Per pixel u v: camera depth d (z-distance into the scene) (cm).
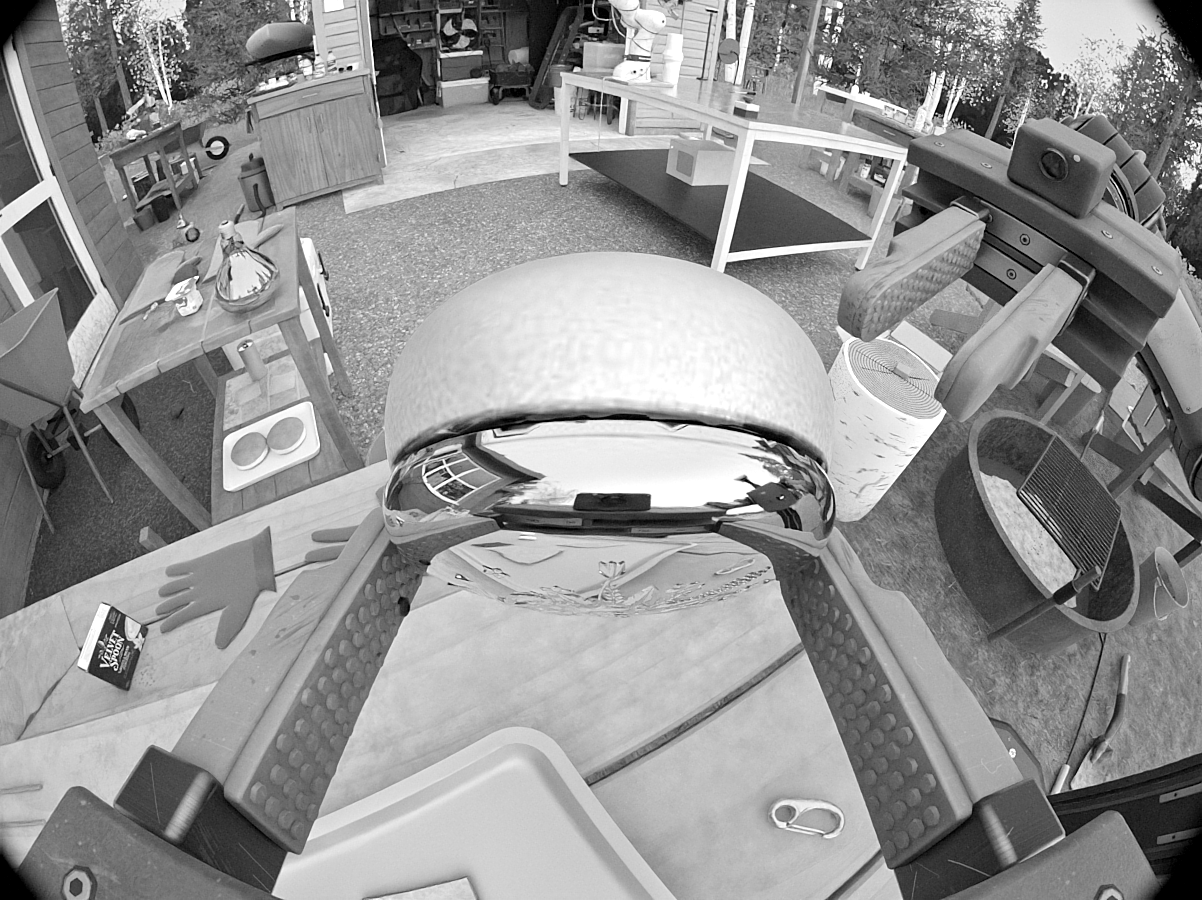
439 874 17.0
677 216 200.3
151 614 49.9
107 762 15.9
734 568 6.1
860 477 108.6
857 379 98.6
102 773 15.3
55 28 72.0
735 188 155.7
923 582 109.7
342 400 142.8
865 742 5.9
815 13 374.0
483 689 24.4
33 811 10.7
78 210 136.3
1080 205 8.2
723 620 28.0
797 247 195.9
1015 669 90.1
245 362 108.4
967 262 12.0
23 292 98.2
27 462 84.3
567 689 24.8
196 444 126.3
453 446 5.7
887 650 6.2
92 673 35.4
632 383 5.4
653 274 5.8
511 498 5.2
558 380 5.4
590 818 18.3
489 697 24.1
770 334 6.0
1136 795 24.0
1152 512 128.8
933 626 100.8
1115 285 8.7
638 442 5.1
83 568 89.9
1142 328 8.2
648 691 24.9
